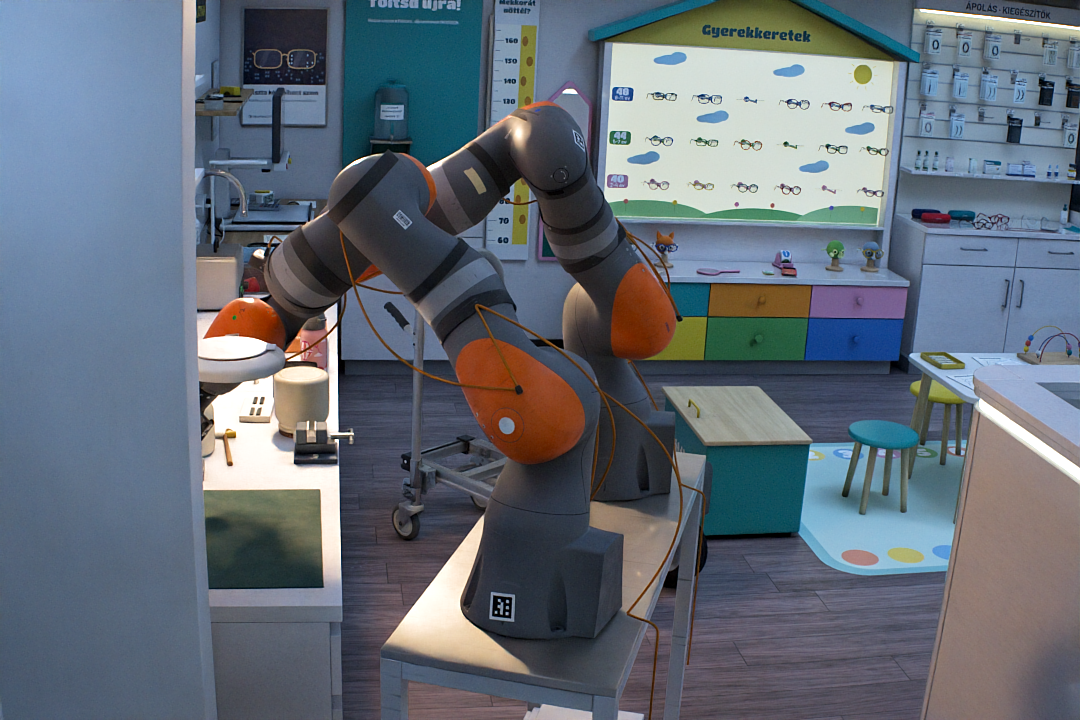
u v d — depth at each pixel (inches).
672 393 192.01
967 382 184.68
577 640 79.76
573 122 90.77
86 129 60.67
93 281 62.91
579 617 79.99
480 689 76.53
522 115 91.41
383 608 153.44
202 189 211.90
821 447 216.12
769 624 153.82
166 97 60.88
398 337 240.21
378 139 238.77
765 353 252.74
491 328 77.05
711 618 154.90
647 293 97.66
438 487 191.56
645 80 247.87
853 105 255.78
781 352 253.23
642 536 95.66
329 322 143.26
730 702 135.96
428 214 90.64
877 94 255.87
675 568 161.24
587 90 248.78
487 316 77.42
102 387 64.56
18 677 68.50
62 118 60.31
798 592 162.55
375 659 141.48
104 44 59.62
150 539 67.36
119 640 68.79
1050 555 92.54
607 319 98.28
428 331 240.78
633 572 89.62
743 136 254.18
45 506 65.89
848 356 255.81
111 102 60.50
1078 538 88.71
